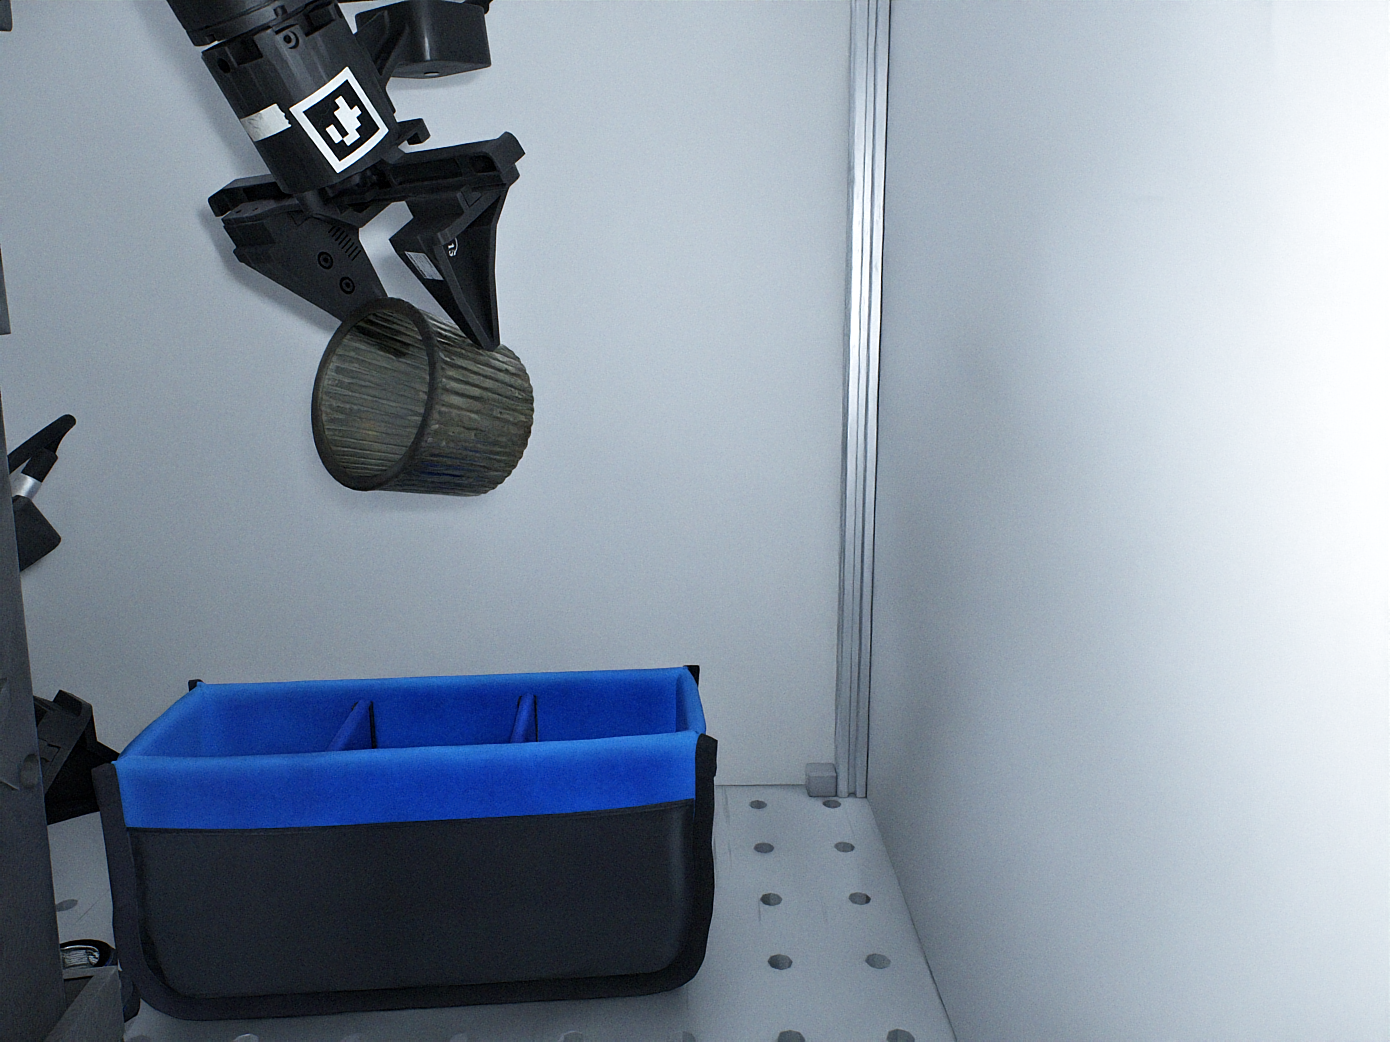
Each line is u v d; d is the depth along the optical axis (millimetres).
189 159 600
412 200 398
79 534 647
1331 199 180
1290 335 192
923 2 487
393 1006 464
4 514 158
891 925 526
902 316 541
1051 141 318
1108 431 276
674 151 599
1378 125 167
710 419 632
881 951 505
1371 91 169
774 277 614
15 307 617
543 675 537
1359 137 172
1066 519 308
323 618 659
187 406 630
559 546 649
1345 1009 178
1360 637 173
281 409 631
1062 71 308
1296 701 192
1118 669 271
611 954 468
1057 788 317
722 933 521
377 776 440
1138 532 259
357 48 390
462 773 443
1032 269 336
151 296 616
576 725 541
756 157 600
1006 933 371
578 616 659
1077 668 300
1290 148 192
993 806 385
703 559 651
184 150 598
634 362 625
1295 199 190
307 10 380
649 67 589
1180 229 235
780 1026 452
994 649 382
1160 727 247
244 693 522
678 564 652
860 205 586
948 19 441
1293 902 193
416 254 394
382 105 401
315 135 383
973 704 411
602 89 592
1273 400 198
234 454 637
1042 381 328
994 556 381
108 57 588
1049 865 325
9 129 596
